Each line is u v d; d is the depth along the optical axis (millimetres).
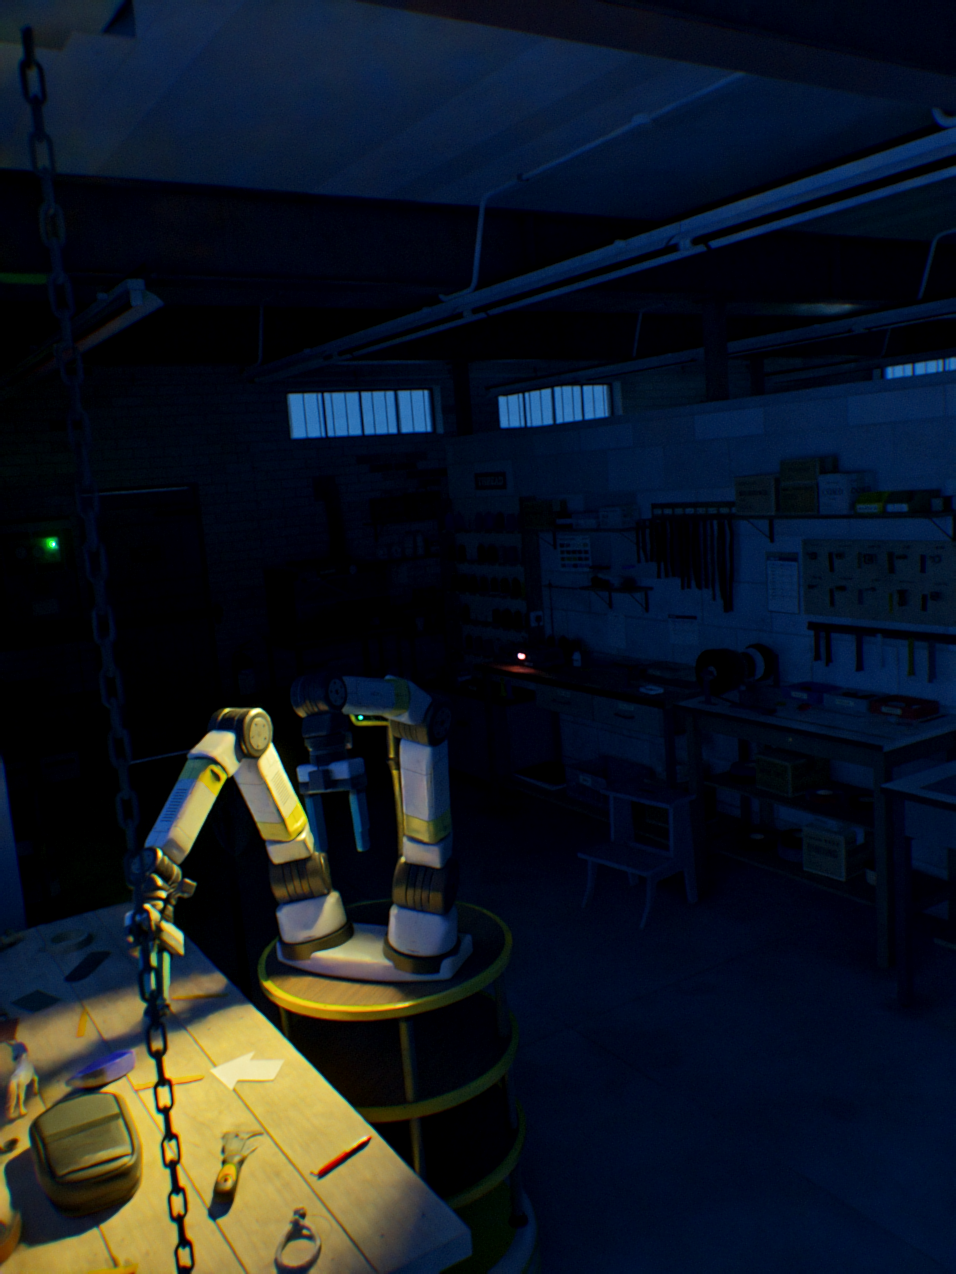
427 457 9219
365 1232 1589
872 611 4477
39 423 7532
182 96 2864
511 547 6522
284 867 2368
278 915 2392
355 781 1827
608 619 5972
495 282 4106
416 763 2158
